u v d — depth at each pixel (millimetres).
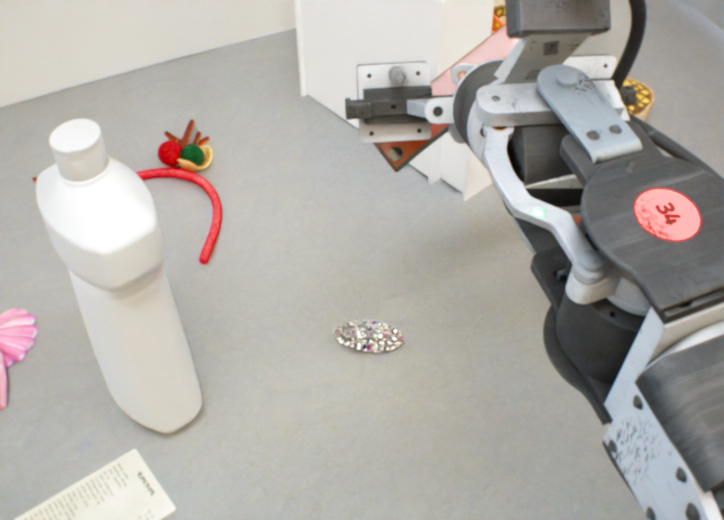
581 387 363
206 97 951
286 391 672
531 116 361
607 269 323
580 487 607
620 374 330
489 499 602
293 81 970
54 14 904
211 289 749
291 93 953
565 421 648
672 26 1055
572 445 632
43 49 925
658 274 294
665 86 960
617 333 330
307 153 878
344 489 610
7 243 792
